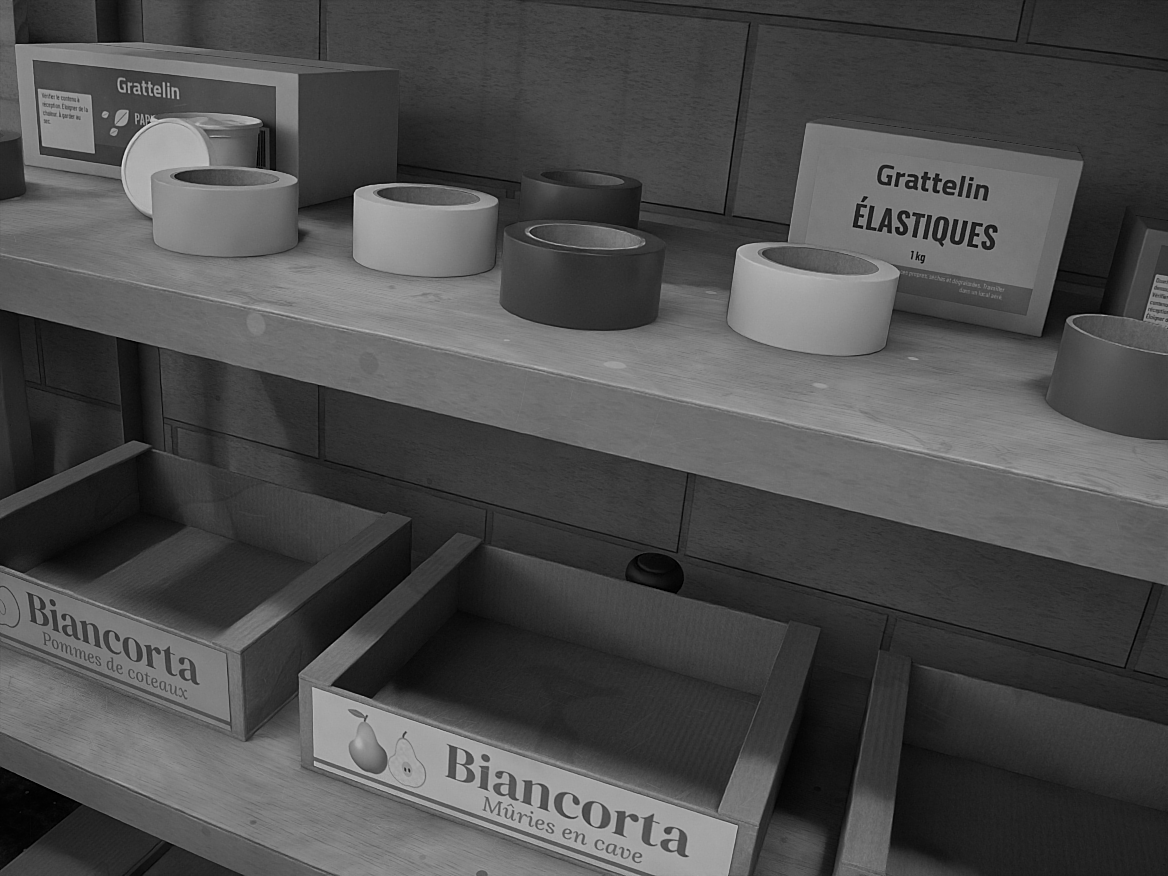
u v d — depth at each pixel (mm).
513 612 1157
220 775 908
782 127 1047
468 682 1060
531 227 724
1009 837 914
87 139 1027
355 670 974
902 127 835
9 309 748
